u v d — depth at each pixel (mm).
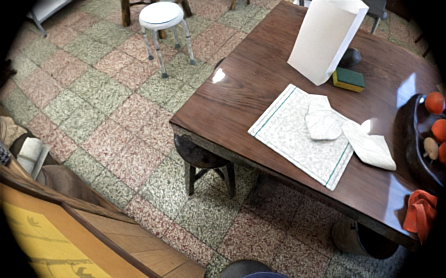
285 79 680
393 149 558
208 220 1167
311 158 538
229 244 1106
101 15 2196
